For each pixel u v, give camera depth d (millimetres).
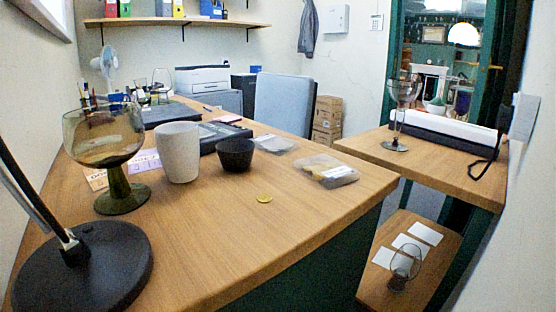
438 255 868
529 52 620
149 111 883
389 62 2032
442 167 477
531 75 458
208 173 452
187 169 402
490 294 180
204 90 1784
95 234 241
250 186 410
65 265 187
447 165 488
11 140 273
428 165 487
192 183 413
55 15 819
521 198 230
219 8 1787
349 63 2396
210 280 223
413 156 536
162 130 415
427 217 1456
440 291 462
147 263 219
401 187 1849
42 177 386
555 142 155
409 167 478
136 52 1696
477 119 938
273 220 324
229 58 2277
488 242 354
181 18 1616
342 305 535
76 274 181
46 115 495
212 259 251
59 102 671
